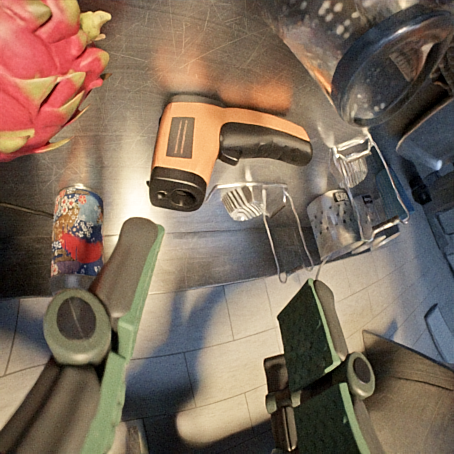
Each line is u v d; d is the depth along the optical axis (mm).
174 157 153
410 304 729
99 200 270
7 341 240
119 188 275
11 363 233
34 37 59
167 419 293
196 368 356
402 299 710
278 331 448
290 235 557
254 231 515
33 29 58
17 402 223
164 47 139
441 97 227
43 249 308
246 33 142
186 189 155
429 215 1258
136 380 305
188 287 405
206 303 413
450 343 749
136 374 310
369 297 614
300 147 214
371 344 505
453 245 1435
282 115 231
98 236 253
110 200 291
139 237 60
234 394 358
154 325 359
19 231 279
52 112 76
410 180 489
